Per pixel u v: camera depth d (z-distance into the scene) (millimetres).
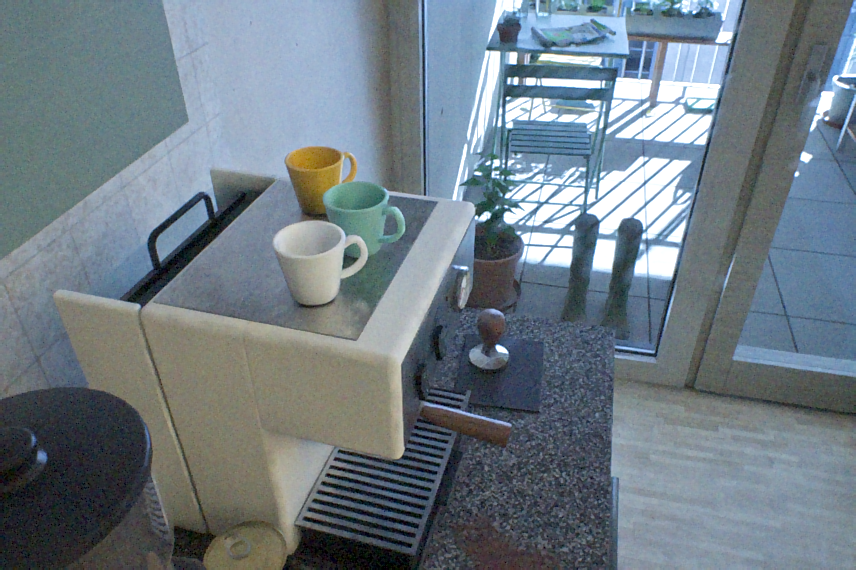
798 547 1780
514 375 979
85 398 397
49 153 243
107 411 389
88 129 260
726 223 1896
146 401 649
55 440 368
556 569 738
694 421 2140
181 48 893
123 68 275
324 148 711
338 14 1438
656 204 3276
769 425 2125
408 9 1760
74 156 255
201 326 567
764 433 2098
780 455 2028
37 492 341
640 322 2543
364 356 534
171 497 738
